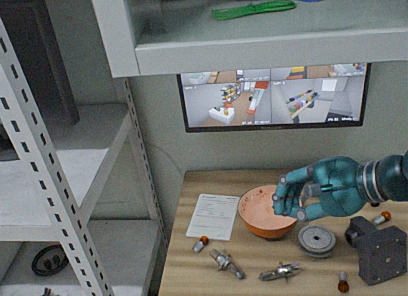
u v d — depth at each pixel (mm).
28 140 596
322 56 511
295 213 660
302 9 669
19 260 1236
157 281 1552
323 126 939
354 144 1085
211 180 1131
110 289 865
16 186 816
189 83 905
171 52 528
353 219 864
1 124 916
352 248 890
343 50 504
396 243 784
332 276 839
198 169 1192
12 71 547
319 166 589
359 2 665
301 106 912
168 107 1073
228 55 523
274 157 1138
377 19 595
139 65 544
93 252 785
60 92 791
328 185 563
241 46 514
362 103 893
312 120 931
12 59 548
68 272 1177
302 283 833
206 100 927
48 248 1243
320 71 857
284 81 879
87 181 803
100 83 1049
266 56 519
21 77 567
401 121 1028
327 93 886
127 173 1230
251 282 849
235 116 945
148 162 1195
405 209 965
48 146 633
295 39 502
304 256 887
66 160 871
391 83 969
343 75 857
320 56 512
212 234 966
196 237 967
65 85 791
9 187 816
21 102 565
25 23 724
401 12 608
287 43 506
